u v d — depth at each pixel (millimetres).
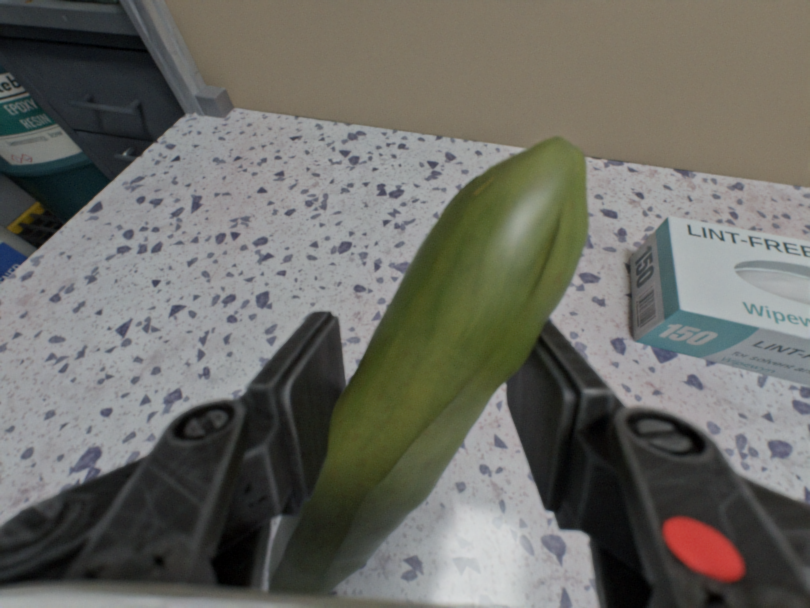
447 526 264
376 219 444
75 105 722
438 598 242
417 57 450
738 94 389
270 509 59
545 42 398
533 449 73
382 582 248
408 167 498
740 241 317
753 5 329
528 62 420
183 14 489
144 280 402
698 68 379
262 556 57
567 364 61
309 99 546
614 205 444
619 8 357
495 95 463
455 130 521
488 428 302
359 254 413
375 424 75
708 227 327
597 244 410
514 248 58
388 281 390
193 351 351
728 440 291
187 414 56
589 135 472
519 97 456
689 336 306
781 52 350
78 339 363
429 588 245
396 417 72
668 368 326
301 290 387
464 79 457
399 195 467
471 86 462
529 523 264
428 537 261
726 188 454
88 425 314
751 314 276
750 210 431
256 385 59
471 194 65
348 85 509
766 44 349
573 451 57
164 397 326
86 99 734
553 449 61
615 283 379
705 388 315
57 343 361
